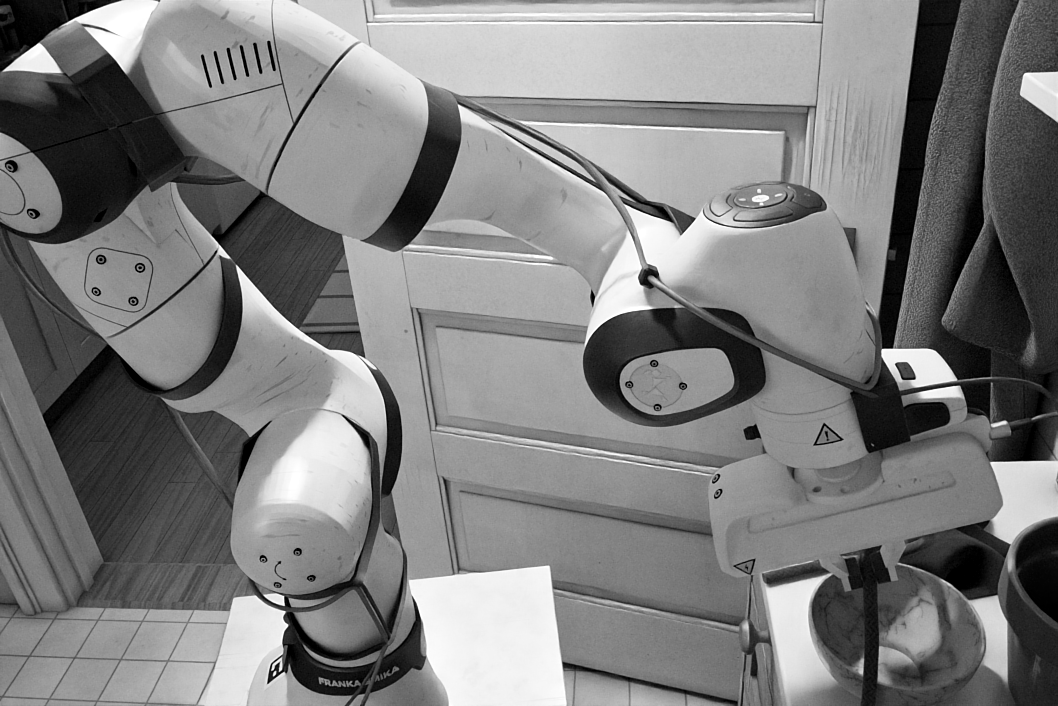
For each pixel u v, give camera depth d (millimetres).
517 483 1604
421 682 885
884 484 615
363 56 525
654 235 634
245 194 4077
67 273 623
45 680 1876
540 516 1634
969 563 810
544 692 951
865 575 670
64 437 2663
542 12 1176
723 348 535
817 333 534
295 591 679
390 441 802
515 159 614
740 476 651
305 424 724
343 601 769
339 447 712
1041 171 938
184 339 648
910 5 1018
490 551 1727
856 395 552
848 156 1127
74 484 2461
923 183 1071
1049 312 999
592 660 1780
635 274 581
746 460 664
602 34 1154
